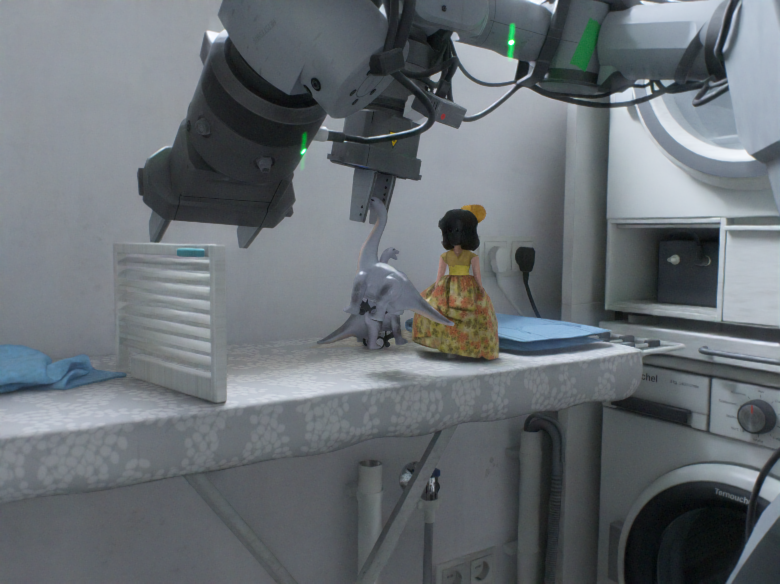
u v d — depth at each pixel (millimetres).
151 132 974
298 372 823
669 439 1240
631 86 904
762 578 631
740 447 1132
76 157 922
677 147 1138
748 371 1109
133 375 778
